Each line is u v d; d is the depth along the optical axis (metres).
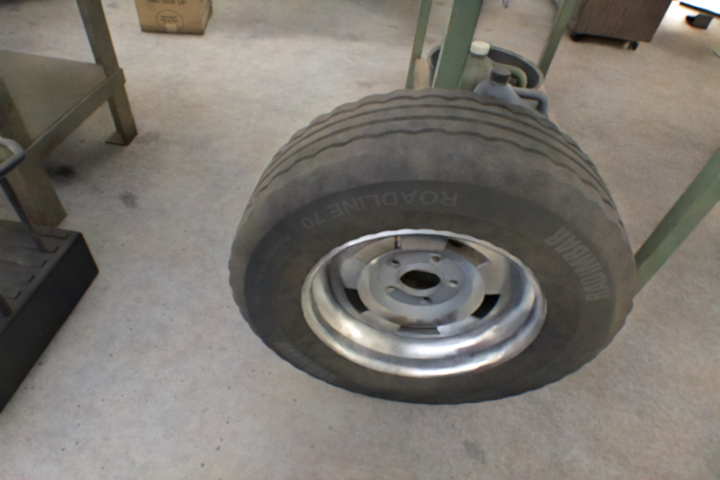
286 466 0.900
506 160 0.550
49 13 2.341
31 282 0.969
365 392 0.962
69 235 1.073
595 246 0.603
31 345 0.972
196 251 1.279
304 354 0.887
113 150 1.573
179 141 1.645
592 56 2.601
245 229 0.685
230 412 0.966
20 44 2.069
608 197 0.636
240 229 0.694
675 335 1.219
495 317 0.861
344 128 0.635
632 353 1.165
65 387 0.971
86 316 1.099
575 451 0.972
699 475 0.958
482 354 0.874
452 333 0.903
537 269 0.657
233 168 1.561
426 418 0.995
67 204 1.365
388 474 0.906
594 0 2.548
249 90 1.955
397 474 0.908
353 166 0.576
